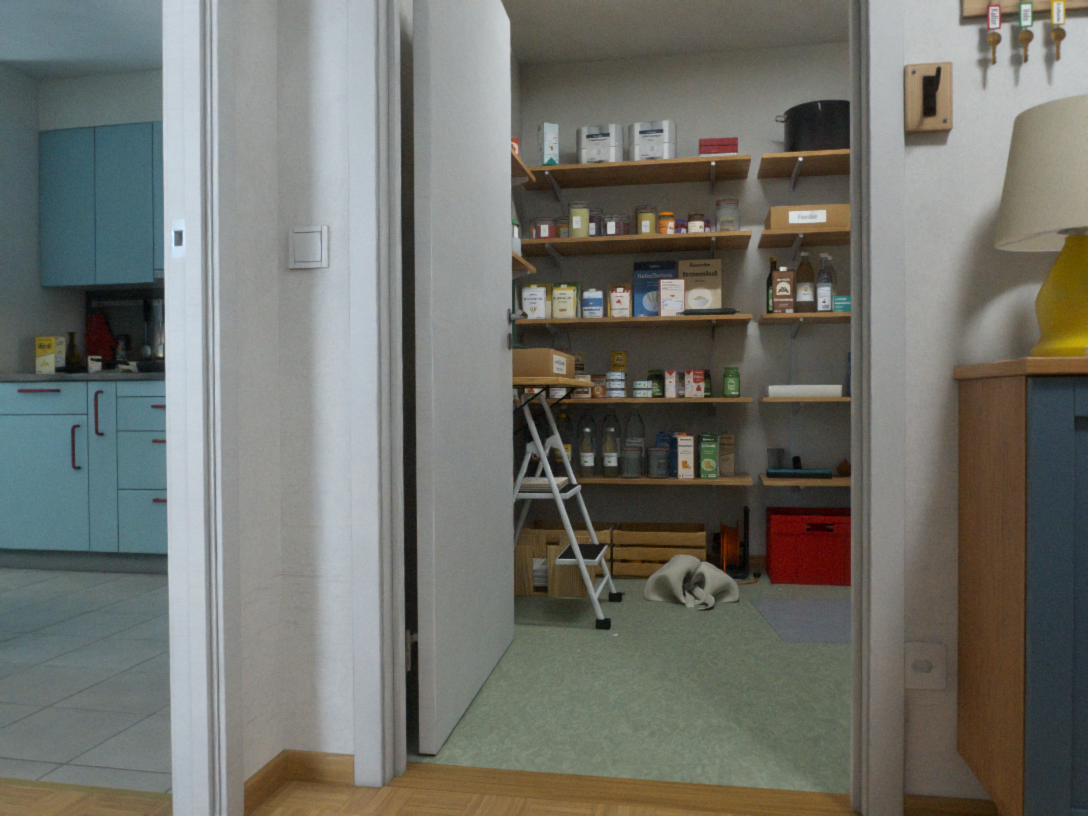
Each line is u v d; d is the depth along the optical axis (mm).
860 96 1585
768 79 3904
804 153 3535
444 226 1949
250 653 1641
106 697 2254
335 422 1737
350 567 1736
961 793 1528
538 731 2013
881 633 1537
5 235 4021
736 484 3607
